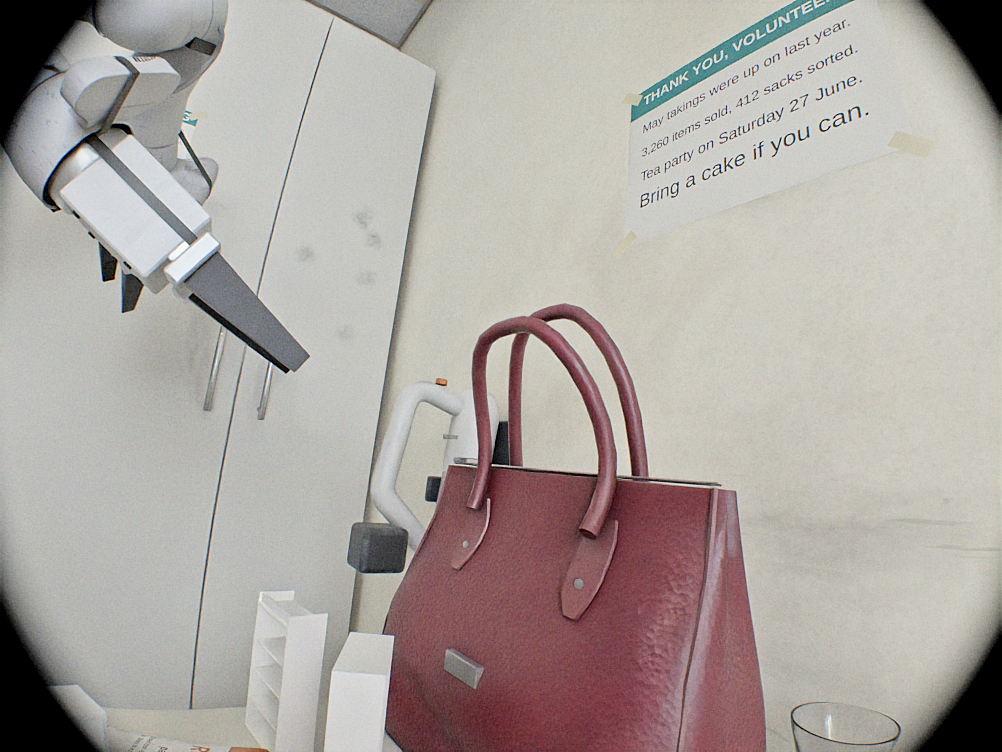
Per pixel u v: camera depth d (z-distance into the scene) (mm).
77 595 683
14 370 665
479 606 295
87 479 717
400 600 360
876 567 297
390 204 1104
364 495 997
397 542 553
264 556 870
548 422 607
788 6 428
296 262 965
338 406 985
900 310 317
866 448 320
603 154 626
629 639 214
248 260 910
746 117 452
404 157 1138
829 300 361
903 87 331
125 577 732
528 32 883
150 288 297
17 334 672
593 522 257
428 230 1077
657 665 200
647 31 600
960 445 272
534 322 291
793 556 345
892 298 322
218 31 366
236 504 853
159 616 753
